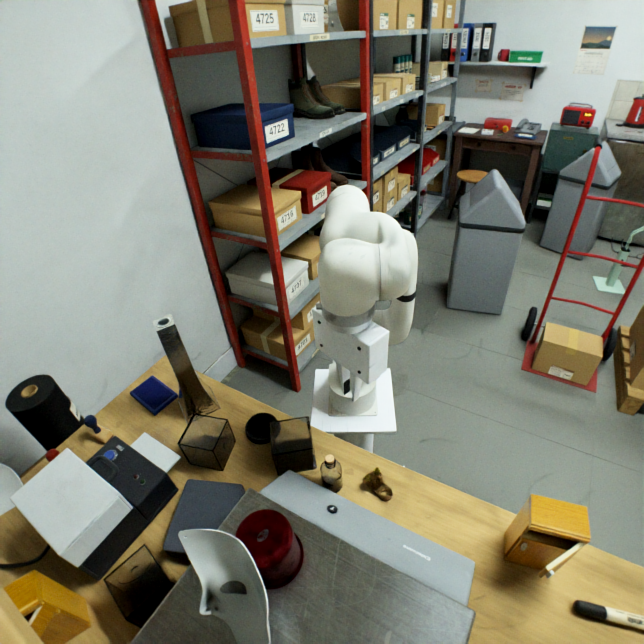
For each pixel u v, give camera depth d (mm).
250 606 439
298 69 1861
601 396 1870
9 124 947
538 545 516
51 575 593
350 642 433
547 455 1643
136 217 1391
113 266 1366
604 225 3054
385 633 438
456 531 625
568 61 2969
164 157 1417
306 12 1309
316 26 1384
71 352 1306
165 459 720
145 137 1320
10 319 1094
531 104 3302
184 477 737
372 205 2207
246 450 781
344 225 544
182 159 1462
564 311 2428
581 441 1681
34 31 926
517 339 2251
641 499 1442
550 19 2865
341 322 515
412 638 431
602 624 497
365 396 935
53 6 943
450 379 2046
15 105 945
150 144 1347
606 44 2772
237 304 2088
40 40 944
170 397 891
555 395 1902
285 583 488
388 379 1064
